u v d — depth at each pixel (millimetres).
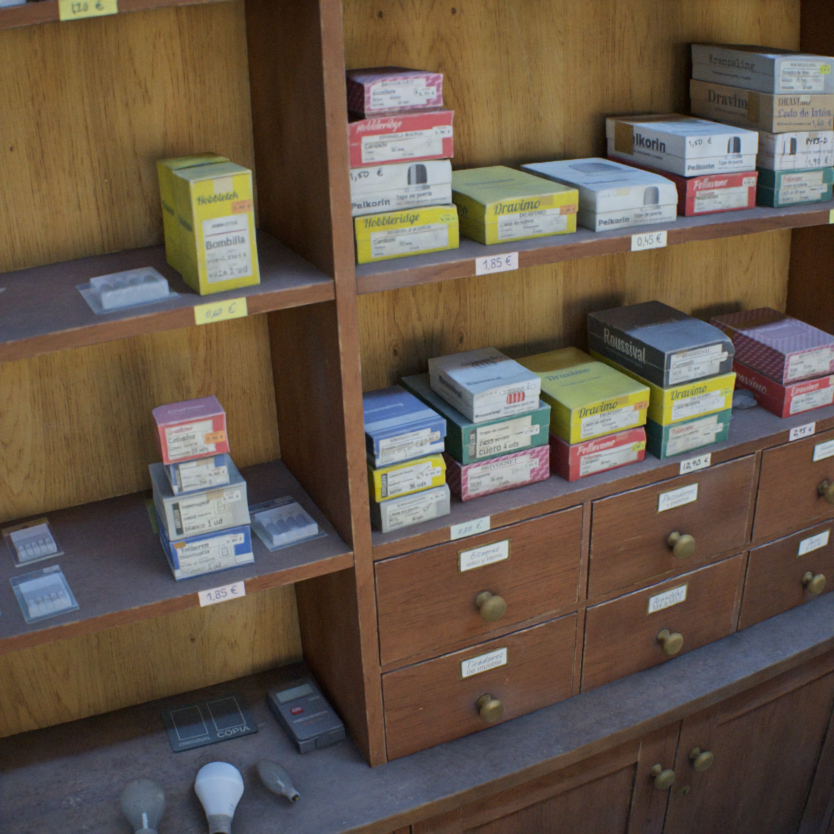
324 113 936
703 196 1209
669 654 1392
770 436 1361
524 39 1268
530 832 1368
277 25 1011
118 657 1349
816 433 1407
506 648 1285
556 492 1238
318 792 1229
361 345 1335
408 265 1042
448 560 1192
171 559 1085
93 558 1129
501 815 1313
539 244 1102
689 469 1312
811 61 1199
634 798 1431
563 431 1250
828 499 1425
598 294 1467
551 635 1313
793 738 1585
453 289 1362
